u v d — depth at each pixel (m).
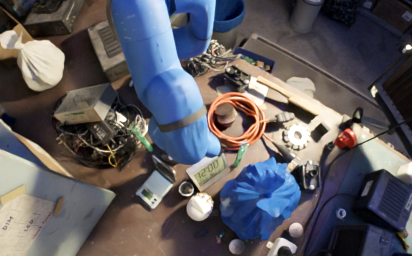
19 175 0.319
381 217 0.592
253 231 0.584
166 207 0.699
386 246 0.493
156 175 0.716
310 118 0.795
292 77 1.629
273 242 0.667
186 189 0.711
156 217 0.688
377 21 2.096
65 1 0.868
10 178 0.304
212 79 0.839
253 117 0.794
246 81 0.777
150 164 0.740
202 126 0.396
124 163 0.740
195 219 0.633
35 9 0.861
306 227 0.660
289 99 0.770
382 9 1.956
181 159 0.413
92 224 0.652
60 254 0.552
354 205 0.674
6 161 0.285
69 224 0.530
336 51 1.969
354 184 0.719
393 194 0.610
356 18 1.936
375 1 1.949
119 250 0.654
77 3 0.920
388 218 0.590
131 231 0.673
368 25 2.099
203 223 0.685
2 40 0.613
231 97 0.816
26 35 0.841
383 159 0.746
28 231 0.392
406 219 0.587
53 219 0.458
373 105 1.611
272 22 2.058
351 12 1.876
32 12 0.855
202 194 0.650
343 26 2.076
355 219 0.683
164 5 0.317
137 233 0.672
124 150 0.713
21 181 0.328
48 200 0.414
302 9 1.799
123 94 0.819
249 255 0.655
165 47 0.339
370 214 0.622
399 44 2.026
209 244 0.665
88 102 0.710
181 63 0.860
